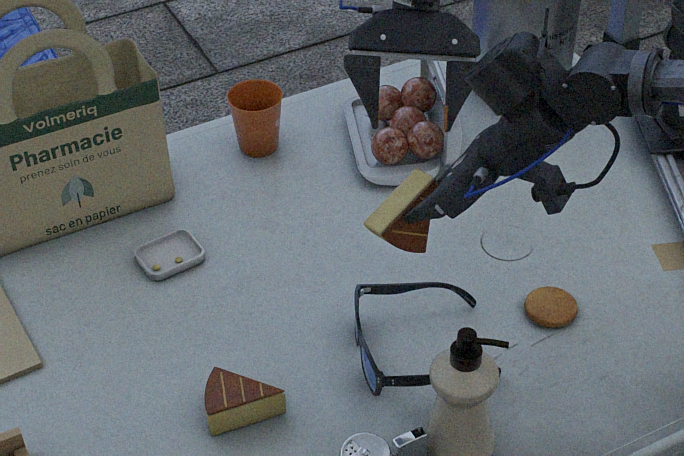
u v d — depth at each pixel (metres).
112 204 1.481
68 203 1.448
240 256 1.442
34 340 1.342
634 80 1.007
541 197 1.135
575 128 1.072
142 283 1.409
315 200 1.519
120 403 1.271
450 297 1.384
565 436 1.229
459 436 1.158
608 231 1.467
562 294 1.368
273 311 1.371
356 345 1.329
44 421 1.254
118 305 1.382
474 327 1.348
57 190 1.428
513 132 1.101
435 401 1.170
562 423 1.242
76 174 1.427
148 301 1.386
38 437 1.238
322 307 1.375
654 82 1.004
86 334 1.348
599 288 1.392
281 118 1.653
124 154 1.443
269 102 1.590
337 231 1.474
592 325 1.347
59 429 1.246
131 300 1.388
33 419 1.256
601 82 1.015
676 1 1.468
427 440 1.169
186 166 1.575
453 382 1.117
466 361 1.104
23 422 1.254
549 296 1.366
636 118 1.598
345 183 1.544
